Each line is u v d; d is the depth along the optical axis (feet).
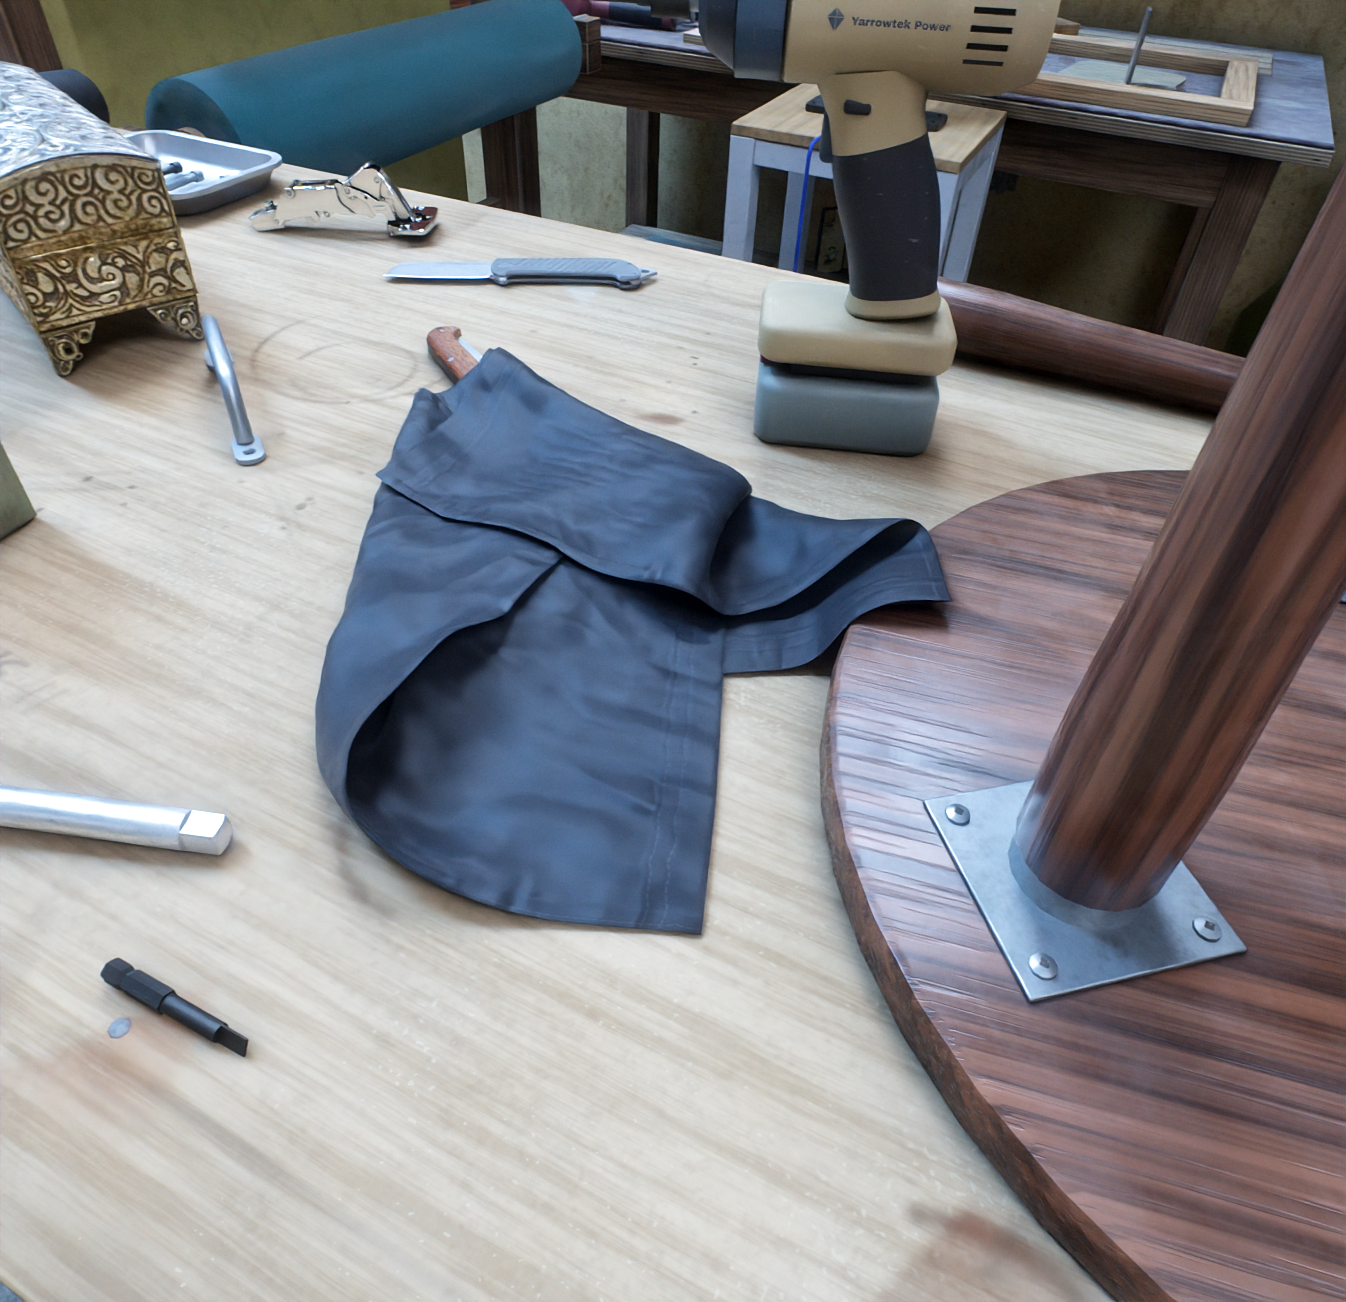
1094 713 0.751
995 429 1.697
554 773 1.074
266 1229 0.737
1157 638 0.679
